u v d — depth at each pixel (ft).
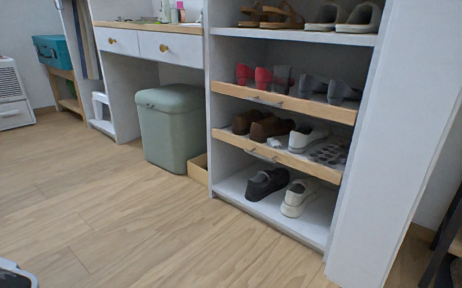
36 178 4.810
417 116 1.949
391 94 2.011
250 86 3.557
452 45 1.696
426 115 1.911
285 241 3.555
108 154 5.673
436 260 2.743
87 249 3.384
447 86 1.780
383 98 2.055
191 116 4.636
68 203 4.195
